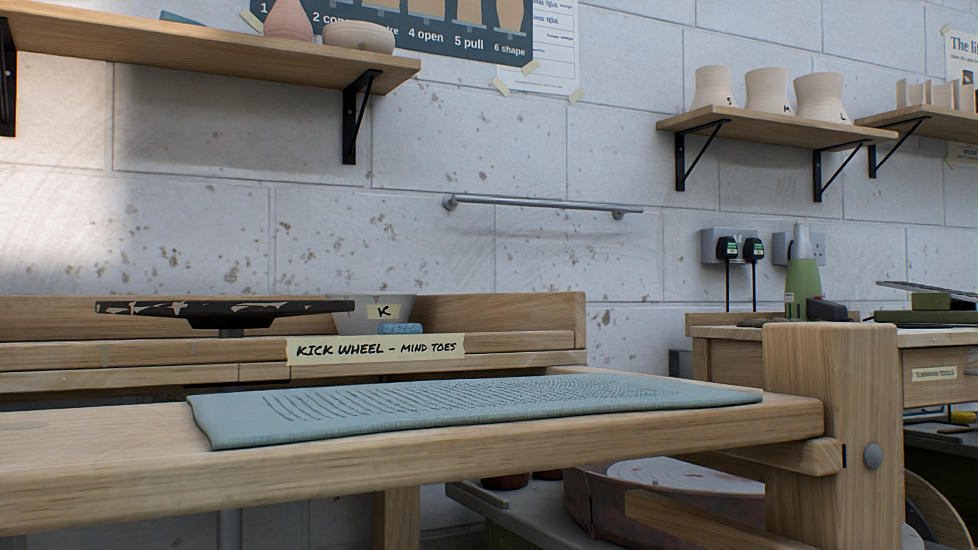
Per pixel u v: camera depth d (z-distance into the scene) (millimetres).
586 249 1715
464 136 1585
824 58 2100
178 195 1328
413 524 1398
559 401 496
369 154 1493
